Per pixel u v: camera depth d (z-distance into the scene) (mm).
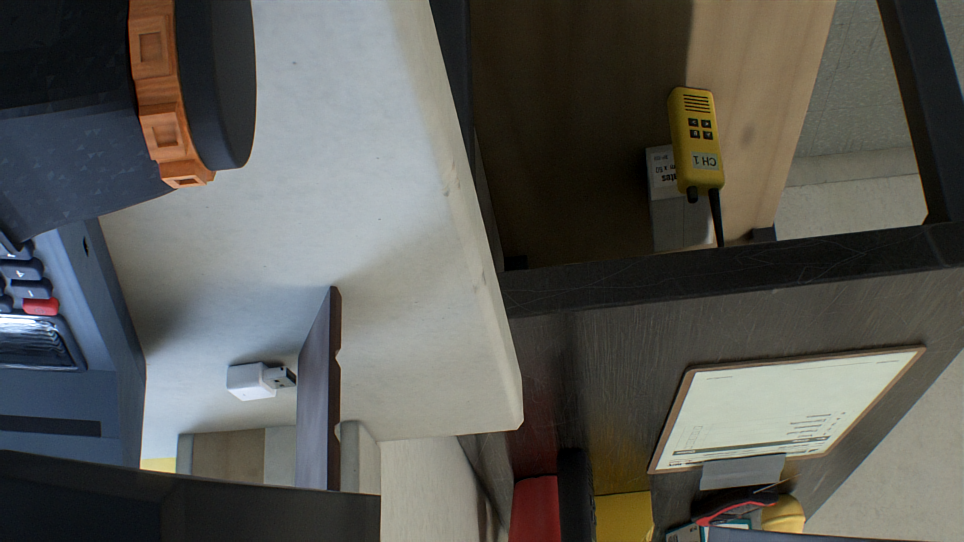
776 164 1260
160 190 185
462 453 948
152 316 359
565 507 929
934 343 742
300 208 293
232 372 406
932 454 1998
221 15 169
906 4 703
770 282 628
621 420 872
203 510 88
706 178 1056
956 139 658
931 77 678
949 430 2009
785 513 1185
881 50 1914
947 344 746
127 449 354
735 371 757
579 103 1123
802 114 1155
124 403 347
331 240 313
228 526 94
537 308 647
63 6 158
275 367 413
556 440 918
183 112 165
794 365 753
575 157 1228
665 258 645
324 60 230
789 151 1232
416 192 288
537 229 1396
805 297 643
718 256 640
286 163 270
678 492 1156
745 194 1330
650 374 764
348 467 476
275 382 407
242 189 281
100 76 156
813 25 1002
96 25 157
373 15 217
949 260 612
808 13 984
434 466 771
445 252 324
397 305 361
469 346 401
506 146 1198
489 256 379
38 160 168
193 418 472
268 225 301
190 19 160
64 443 335
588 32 1007
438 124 263
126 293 340
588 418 861
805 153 2275
